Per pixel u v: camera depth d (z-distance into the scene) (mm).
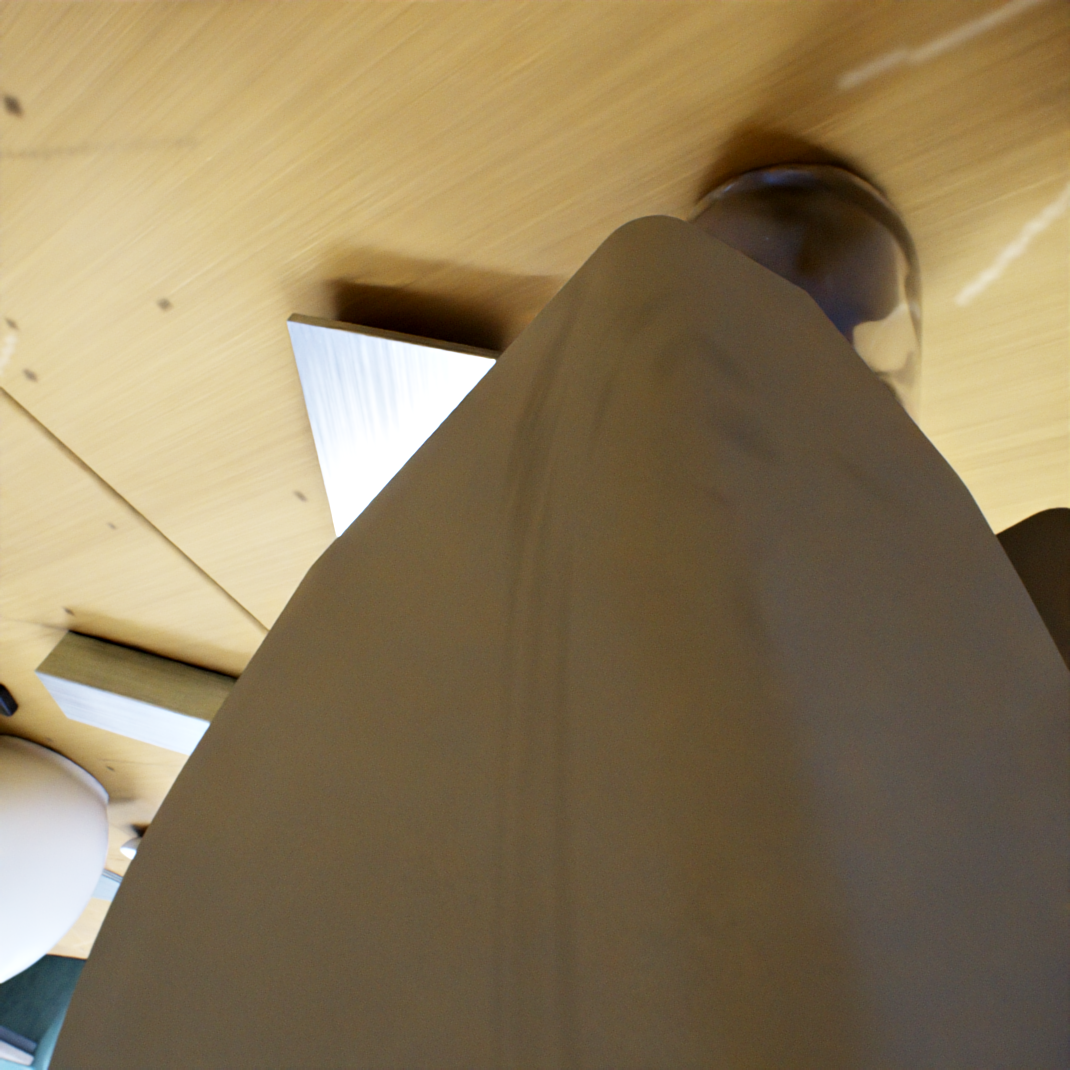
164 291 192
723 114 132
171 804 78
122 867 546
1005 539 92
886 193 133
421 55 140
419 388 174
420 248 165
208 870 57
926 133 126
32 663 361
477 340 176
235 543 254
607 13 127
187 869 61
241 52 148
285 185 164
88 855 417
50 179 180
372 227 165
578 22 129
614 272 56
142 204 177
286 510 235
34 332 215
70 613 317
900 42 119
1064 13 111
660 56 129
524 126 143
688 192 142
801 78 126
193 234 179
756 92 129
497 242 159
